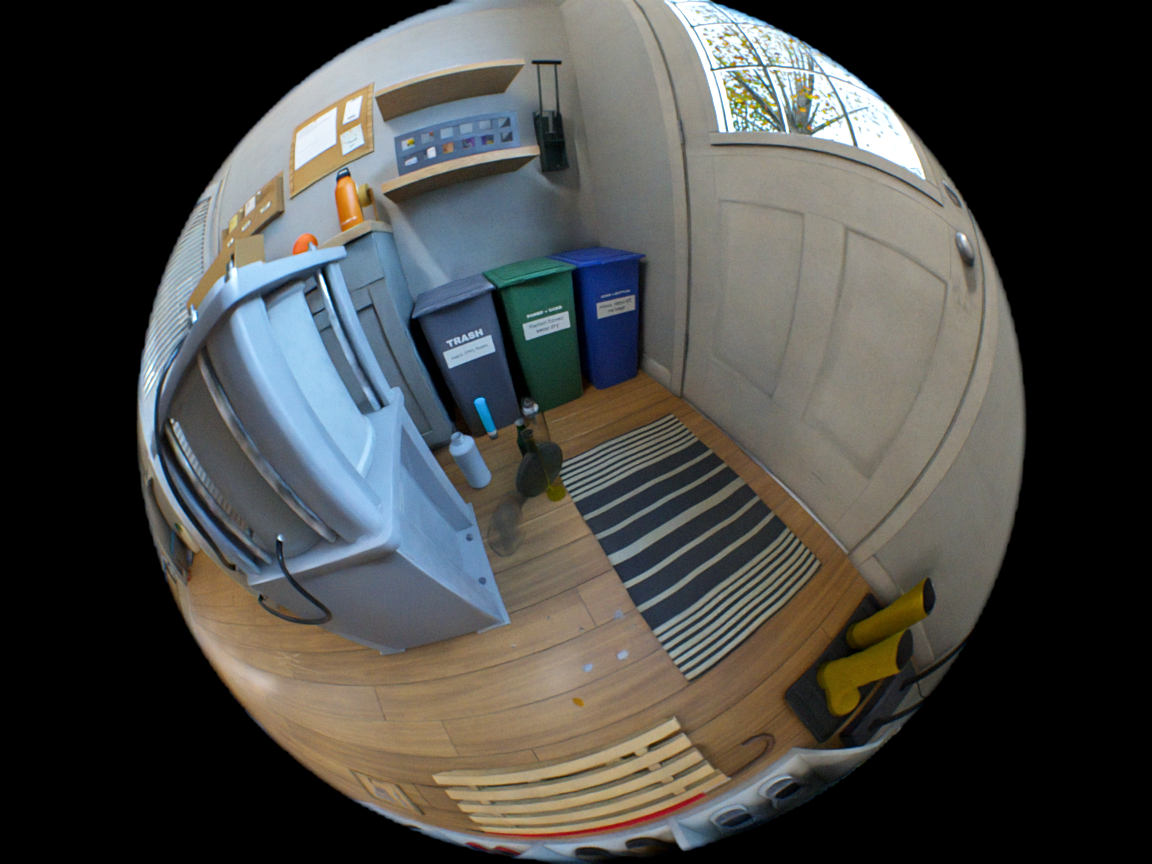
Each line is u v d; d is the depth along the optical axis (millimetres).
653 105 510
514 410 1172
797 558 620
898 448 384
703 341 955
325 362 337
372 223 524
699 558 697
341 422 356
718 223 652
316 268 290
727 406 968
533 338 1019
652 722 387
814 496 691
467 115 624
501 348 993
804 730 211
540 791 198
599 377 1271
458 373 966
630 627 592
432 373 1063
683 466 941
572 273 1017
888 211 189
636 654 536
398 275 838
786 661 416
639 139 675
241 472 179
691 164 589
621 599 652
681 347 1068
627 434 1085
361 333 460
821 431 626
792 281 543
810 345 570
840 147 179
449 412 1170
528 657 551
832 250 390
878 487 456
